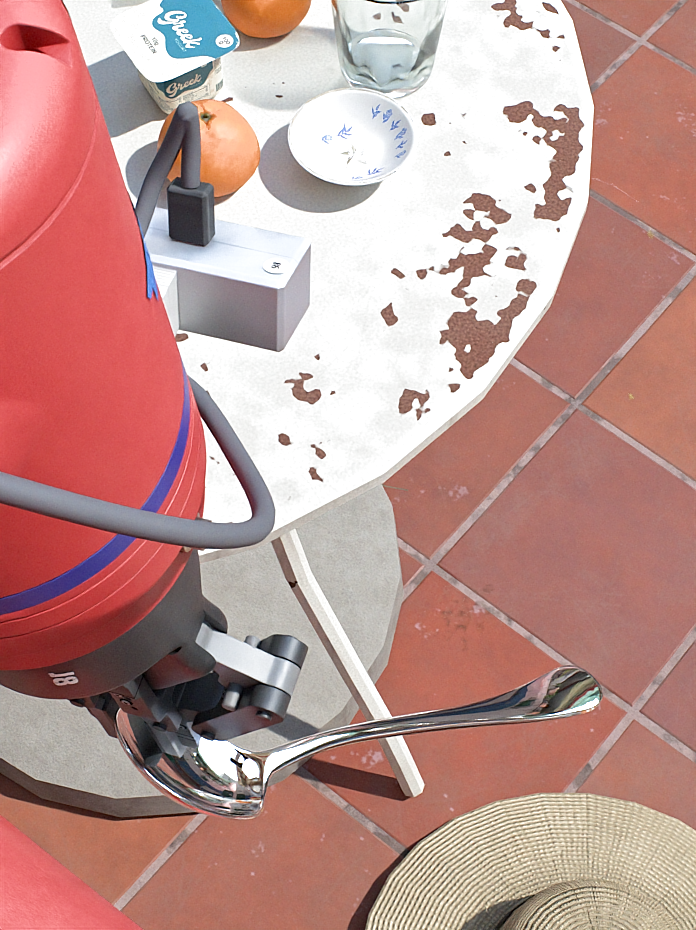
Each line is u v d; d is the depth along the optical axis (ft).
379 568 5.083
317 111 3.105
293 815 4.897
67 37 0.907
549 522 5.406
